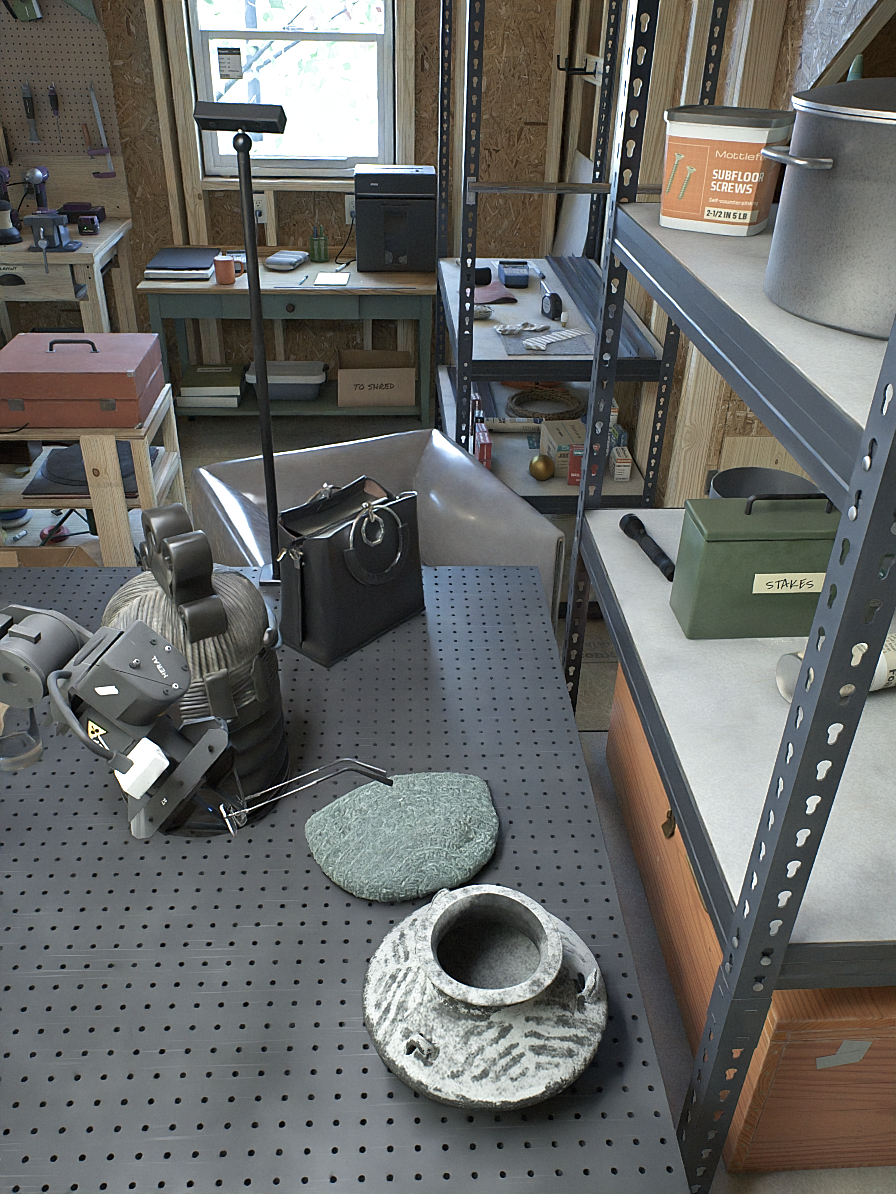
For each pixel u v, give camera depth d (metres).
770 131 1.145
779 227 0.925
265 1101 0.913
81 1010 0.990
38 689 0.799
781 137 1.173
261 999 1.005
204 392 4.154
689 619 1.317
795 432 0.784
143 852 1.171
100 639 0.826
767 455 2.710
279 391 4.245
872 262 0.829
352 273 4.037
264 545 2.115
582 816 1.237
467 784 1.225
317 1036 0.970
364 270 4.053
